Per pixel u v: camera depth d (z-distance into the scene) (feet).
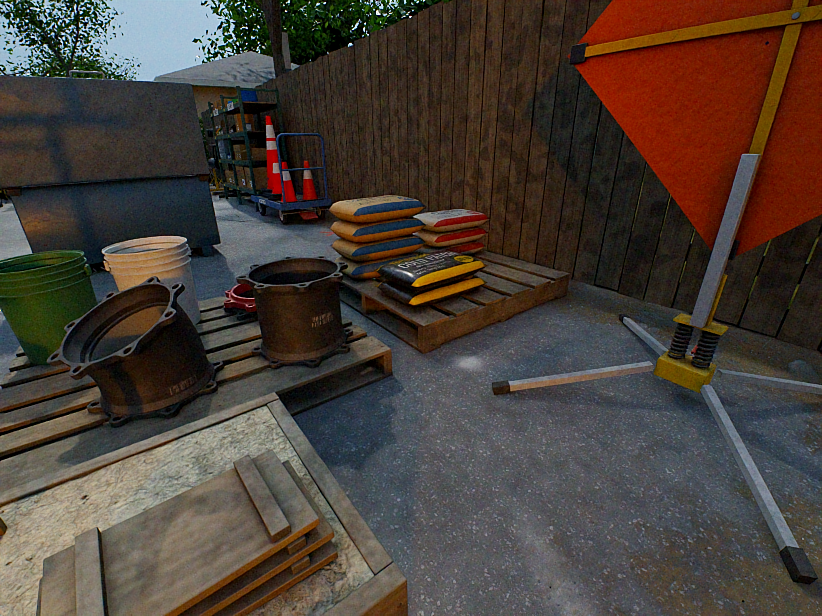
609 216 6.783
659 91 3.749
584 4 6.165
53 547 2.059
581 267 7.486
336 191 15.157
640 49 3.787
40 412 3.549
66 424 3.393
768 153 3.200
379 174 12.387
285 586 1.853
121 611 1.526
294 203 13.835
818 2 2.734
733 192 3.310
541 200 7.825
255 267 4.526
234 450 2.774
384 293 6.247
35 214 7.859
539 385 4.363
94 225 8.552
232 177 20.392
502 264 7.793
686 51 3.486
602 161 6.629
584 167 6.918
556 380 4.329
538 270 7.304
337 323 4.553
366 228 6.436
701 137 3.562
